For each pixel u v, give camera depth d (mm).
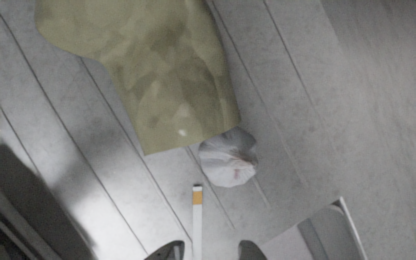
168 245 113
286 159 258
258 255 102
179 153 244
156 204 248
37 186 232
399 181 269
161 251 108
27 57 217
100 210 242
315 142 260
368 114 264
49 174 232
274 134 254
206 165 216
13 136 222
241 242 112
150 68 180
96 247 245
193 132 173
